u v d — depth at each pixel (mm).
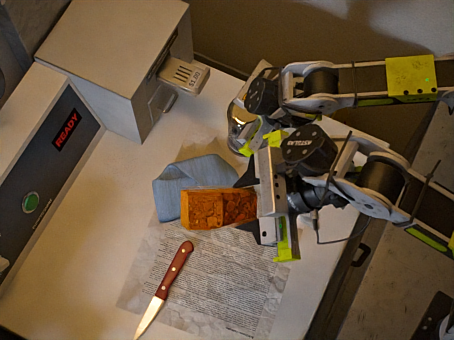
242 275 1342
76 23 1329
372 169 849
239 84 1508
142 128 1404
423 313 1309
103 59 1298
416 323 1302
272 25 1919
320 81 1092
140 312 1313
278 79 1156
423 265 1346
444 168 1426
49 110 1282
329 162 869
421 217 847
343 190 842
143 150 1445
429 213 851
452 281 1334
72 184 1414
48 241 1367
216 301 1322
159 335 1297
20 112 1270
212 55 2220
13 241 1294
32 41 1282
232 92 1500
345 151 871
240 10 1928
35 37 1286
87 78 1282
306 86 1106
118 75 1285
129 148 1446
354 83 1087
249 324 1305
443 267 1344
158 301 1315
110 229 1377
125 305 1318
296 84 1170
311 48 1929
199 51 2236
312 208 936
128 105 1292
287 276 1342
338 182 837
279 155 903
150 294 1326
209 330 1300
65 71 1290
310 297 1327
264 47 2036
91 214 1389
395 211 841
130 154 1441
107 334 1297
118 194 1406
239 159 1437
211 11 2000
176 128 1465
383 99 1080
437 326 1248
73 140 1367
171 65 1359
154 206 1397
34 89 1289
